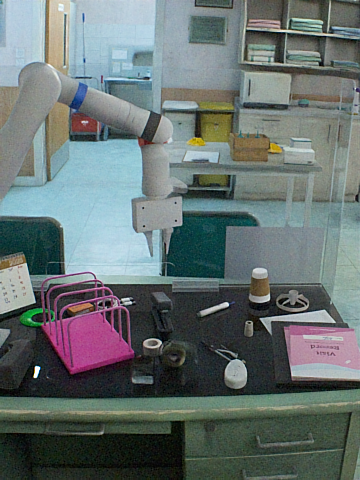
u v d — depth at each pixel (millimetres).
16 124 1129
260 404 1266
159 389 1266
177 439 1848
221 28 5139
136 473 1870
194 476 1325
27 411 1141
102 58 7621
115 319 1549
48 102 1140
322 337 1526
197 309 1657
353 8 5317
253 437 1315
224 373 1357
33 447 1748
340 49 5444
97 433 1183
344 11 5311
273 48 5069
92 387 1240
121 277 1830
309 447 1362
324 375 1351
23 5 4665
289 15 5223
